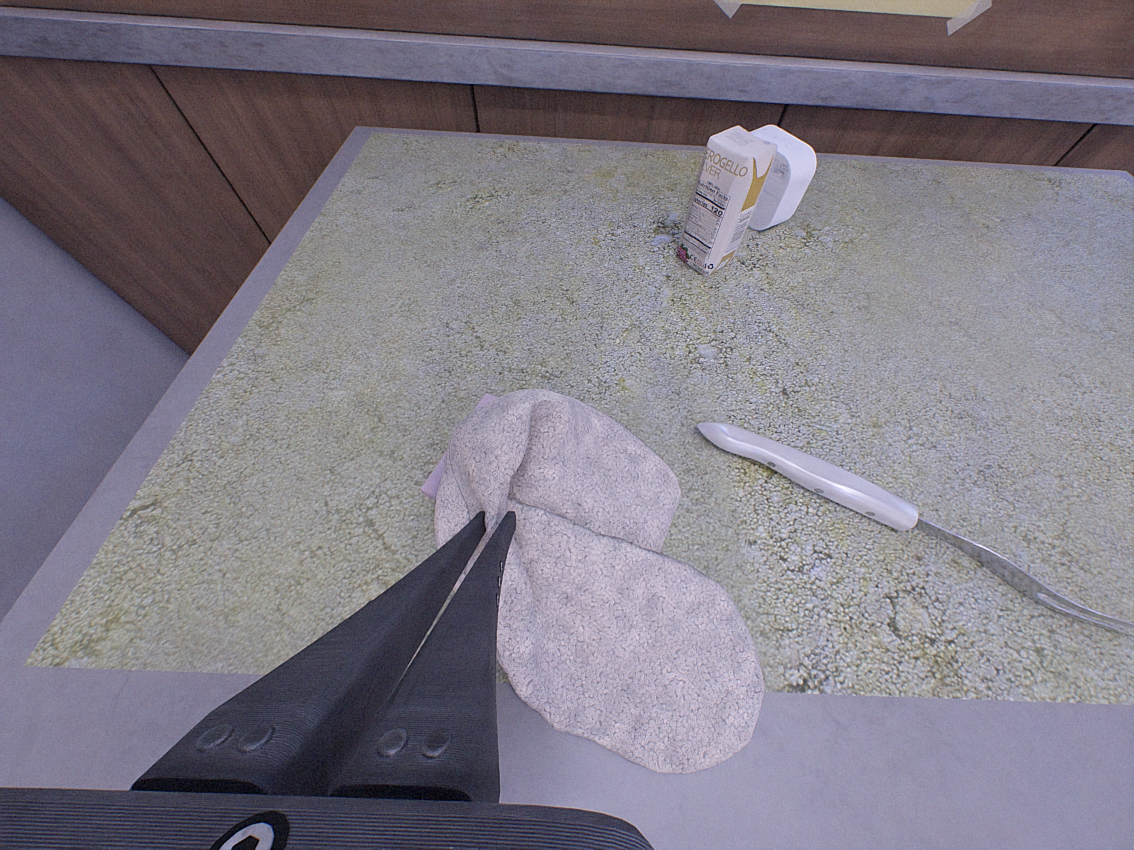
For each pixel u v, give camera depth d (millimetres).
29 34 508
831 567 231
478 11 497
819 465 248
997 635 216
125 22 499
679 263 374
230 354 297
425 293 339
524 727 189
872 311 349
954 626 217
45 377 806
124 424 953
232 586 214
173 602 209
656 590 201
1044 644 214
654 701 187
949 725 196
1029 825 177
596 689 186
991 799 182
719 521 243
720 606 209
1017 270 388
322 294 334
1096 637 217
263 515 235
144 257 827
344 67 525
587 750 185
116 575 215
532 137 498
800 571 230
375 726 68
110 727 183
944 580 230
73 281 843
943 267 386
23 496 783
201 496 239
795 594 223
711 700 189
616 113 583
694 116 583
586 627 192
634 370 303
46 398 809
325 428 267
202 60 524
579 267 365
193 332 1016
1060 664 210
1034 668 208
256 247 797
